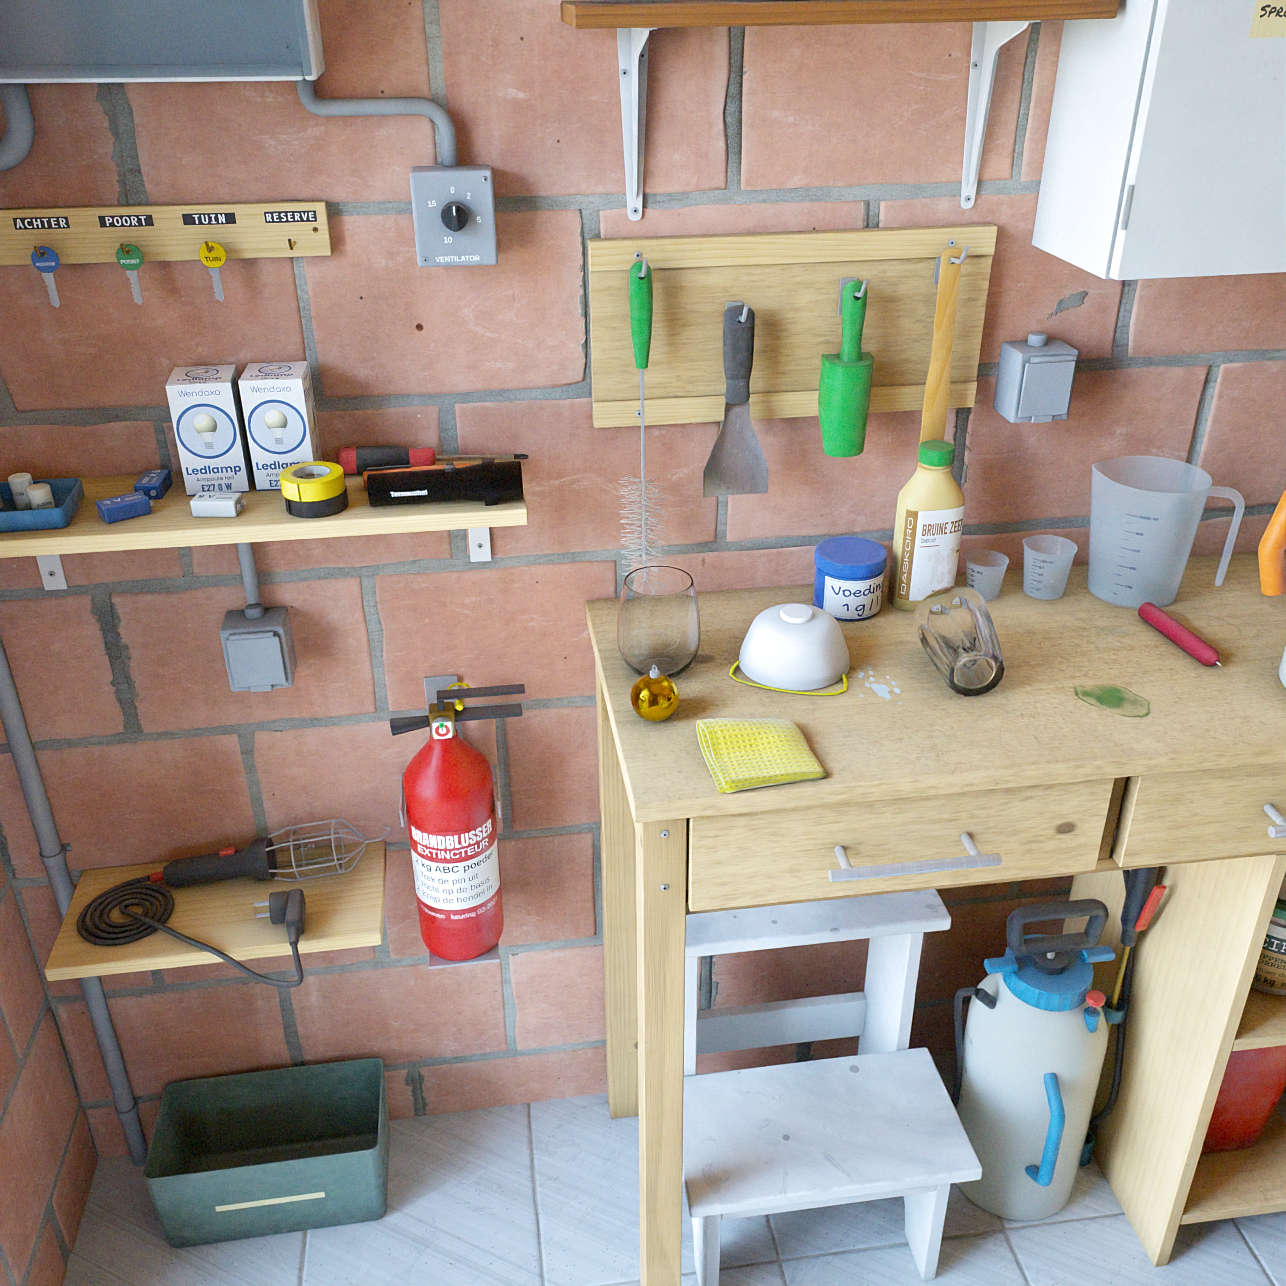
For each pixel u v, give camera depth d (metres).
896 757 1.196
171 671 1.462
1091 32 1.214
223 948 1.445
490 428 1.380
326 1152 1.814
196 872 1.523
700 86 1.243
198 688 1.477
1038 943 1.570
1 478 1.327
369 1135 1.837
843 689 1.302
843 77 1.260
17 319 1.254
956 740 1.221
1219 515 1.576
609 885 1.649
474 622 1.491
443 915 1.552
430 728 1.464
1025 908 1.544
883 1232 1.699
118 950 1.444
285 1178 1.643
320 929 1.472
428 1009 1.774
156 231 1.221
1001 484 1.506
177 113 1.188
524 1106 1.887
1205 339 1.455
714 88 1.246
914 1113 1.577
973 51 1.263
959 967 1.892
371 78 1.198
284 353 1.308
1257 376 1.488
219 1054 1.755
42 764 1.496
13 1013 1.545
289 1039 1.764
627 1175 1.779
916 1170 1.504
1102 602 1.479
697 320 1.338
